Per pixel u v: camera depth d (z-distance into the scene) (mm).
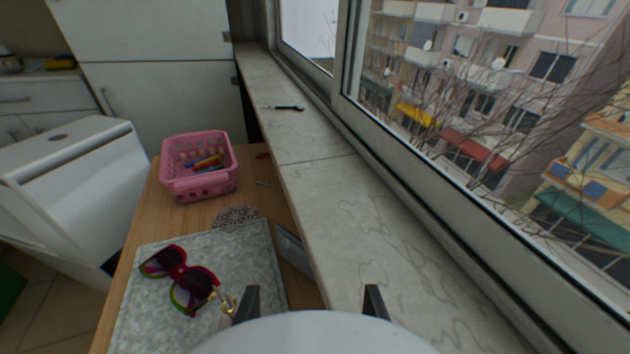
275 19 1132
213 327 351
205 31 1092
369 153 452
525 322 229
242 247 463
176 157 654
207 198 570
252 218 529
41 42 1232
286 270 434
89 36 966
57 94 1092
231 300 300
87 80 1126
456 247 292
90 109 1175
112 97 1113
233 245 465
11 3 1124
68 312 1064
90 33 962
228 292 393
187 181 497
